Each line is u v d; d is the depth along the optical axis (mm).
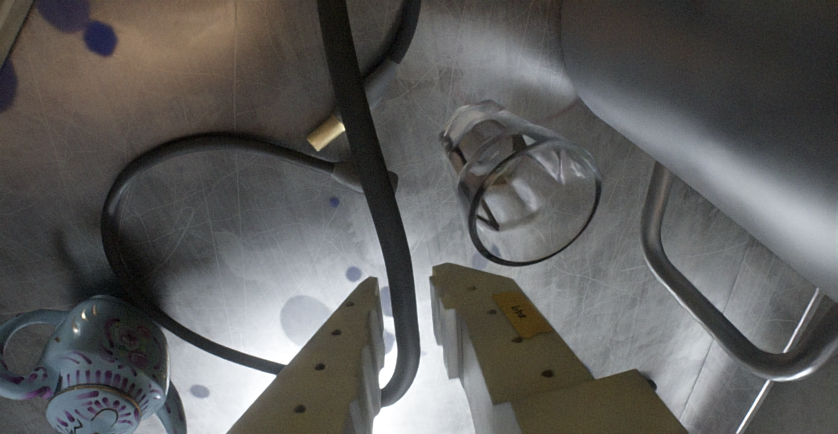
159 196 177
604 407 51
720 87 113
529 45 187
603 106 183
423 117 192
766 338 318
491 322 85
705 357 398
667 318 336
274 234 202
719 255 312
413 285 95
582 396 53
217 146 167
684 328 354
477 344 79
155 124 162
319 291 226
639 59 142
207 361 231
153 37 146
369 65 174
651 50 136
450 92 189
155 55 149
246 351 234
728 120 113
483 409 74
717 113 117
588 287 284
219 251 198
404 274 93
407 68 179
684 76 125
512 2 175
